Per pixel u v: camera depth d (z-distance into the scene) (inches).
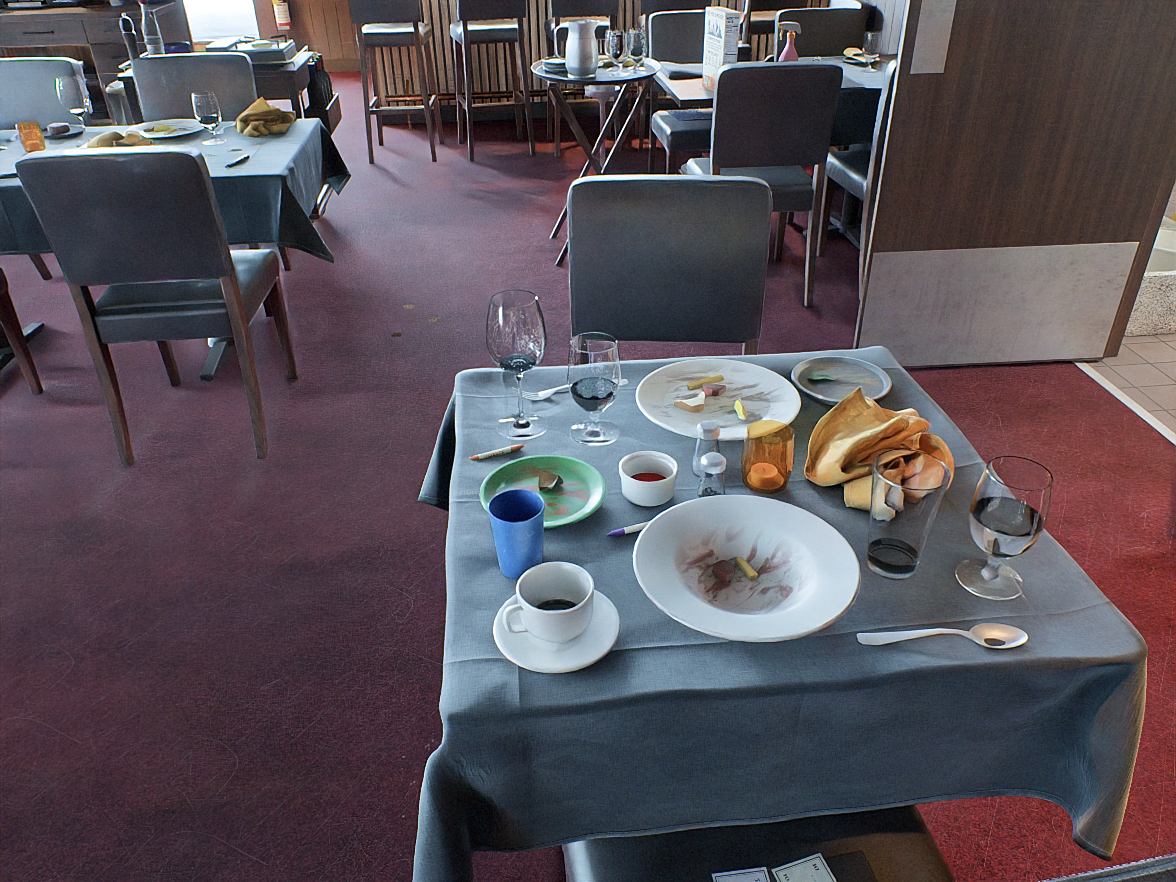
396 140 243.35
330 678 78.37
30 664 80.40
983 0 100.15
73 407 120.32
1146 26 102.80
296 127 128.60
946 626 41.16
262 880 62.54
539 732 37.86
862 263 143.84
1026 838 64.30
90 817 67.02
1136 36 103.31
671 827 42.32
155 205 92.97
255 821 66.49
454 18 246.76
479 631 41.01
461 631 40.97
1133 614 83.48
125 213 93.16
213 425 115.67
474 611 42.24
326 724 74.08
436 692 76.81
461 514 48.61
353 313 145.27
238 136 124.50
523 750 38.40
